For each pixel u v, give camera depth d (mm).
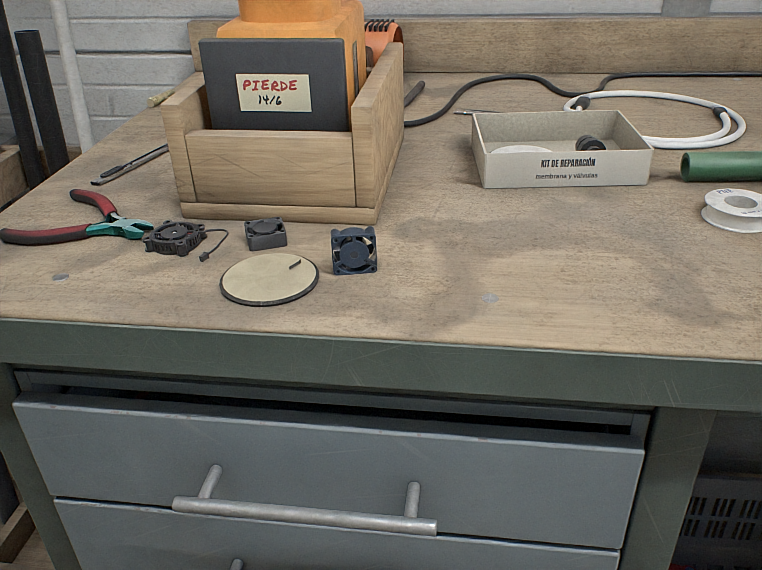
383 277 498
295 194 563
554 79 922
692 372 416
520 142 715
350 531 569
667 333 429
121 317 464
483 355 431
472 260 515
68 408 537
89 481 581
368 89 554
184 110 548
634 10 914
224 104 565
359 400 516
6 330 477
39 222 595
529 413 499
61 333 471
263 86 552
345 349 444
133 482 573
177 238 539
